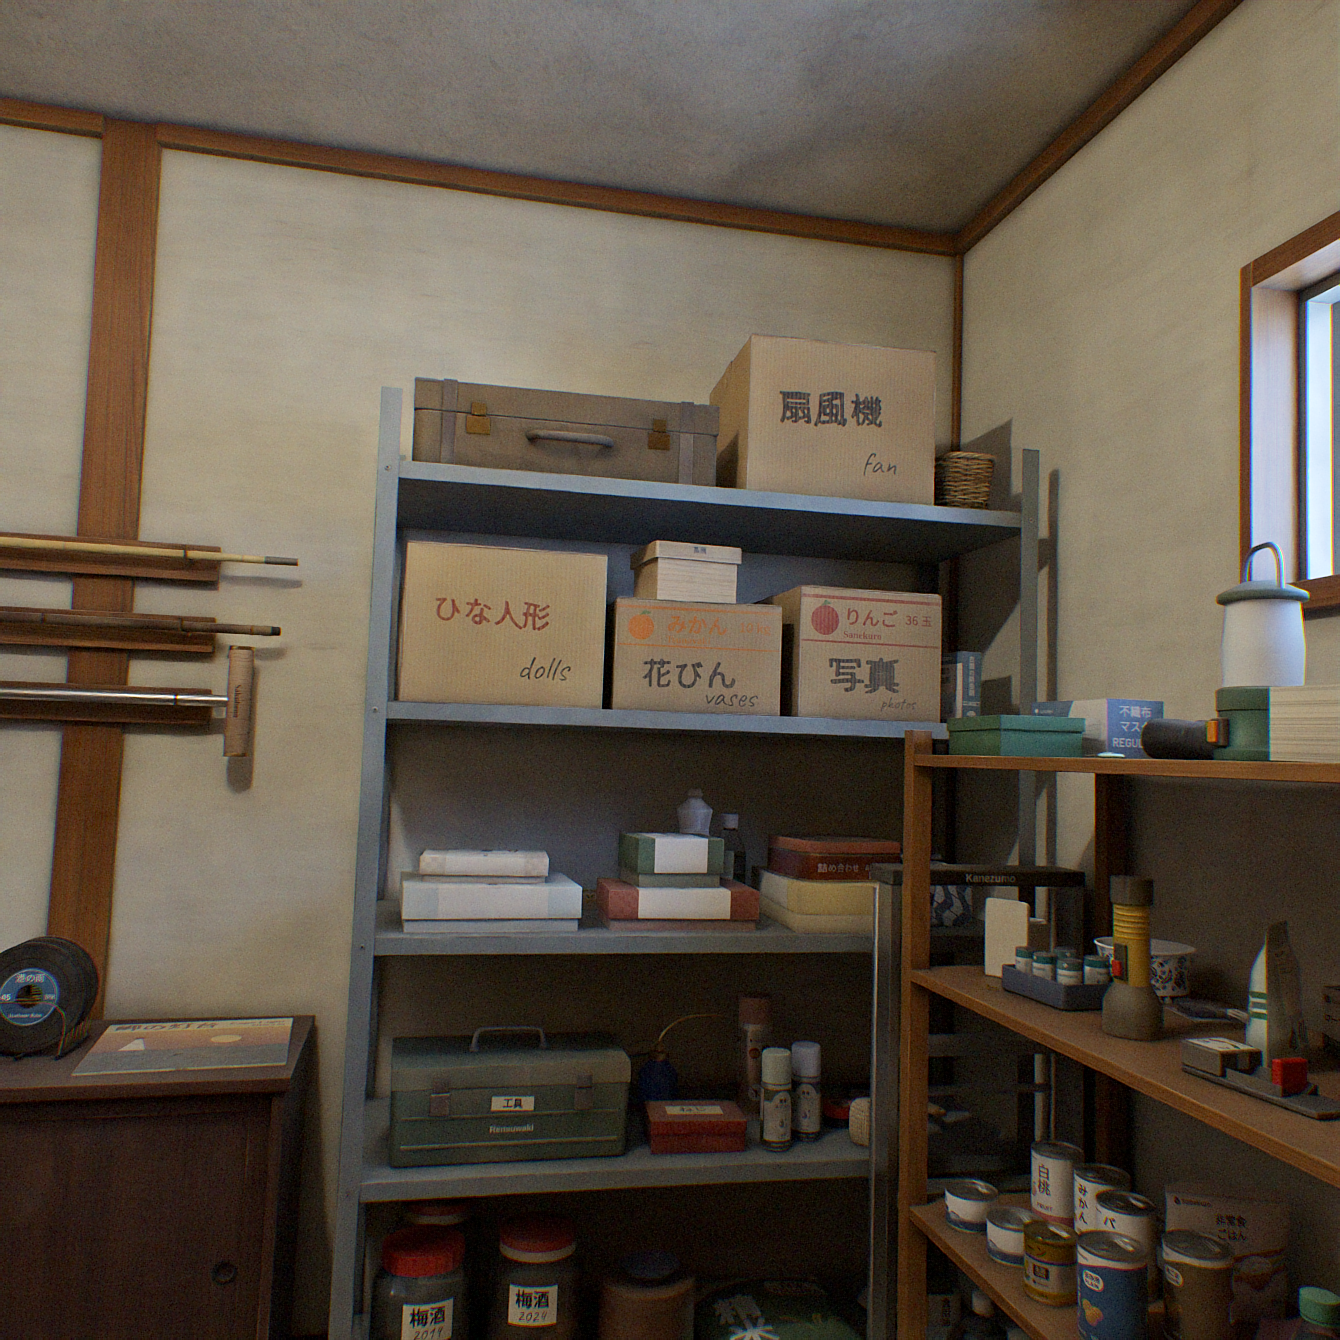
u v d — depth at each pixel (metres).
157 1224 1.937
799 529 2.394
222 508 2.463
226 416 2.477
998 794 2.563
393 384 2.559
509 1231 2.138
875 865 2.154
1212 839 1.872
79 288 2.431
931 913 2.327
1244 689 1.381
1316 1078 1.360
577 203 2.661
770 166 2.552
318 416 2.519
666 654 2.168
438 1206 2.247
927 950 1.972
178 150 2.494
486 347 2.610
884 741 2.693
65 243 2.432
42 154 2.434
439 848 2.297
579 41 2.131
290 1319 2.332
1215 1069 1.318
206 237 2.494
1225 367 1.899
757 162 2.537
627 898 2.148
